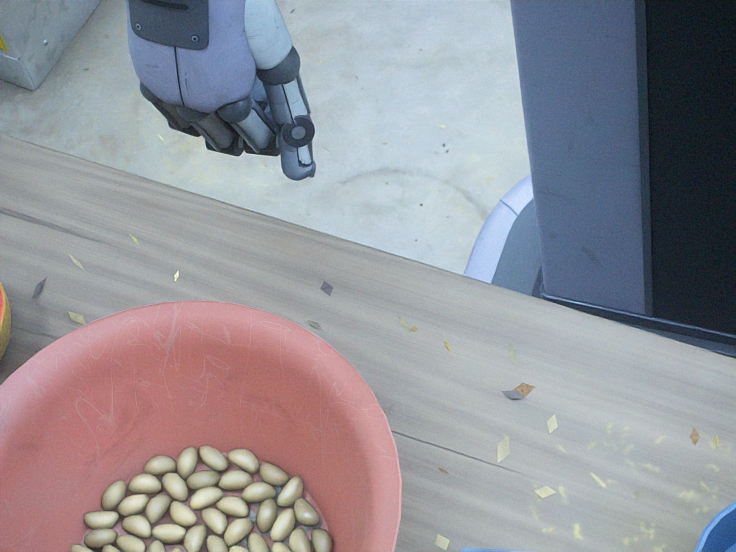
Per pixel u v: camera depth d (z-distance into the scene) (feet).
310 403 2.088
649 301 4.255
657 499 2.116
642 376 2.202
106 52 6.149
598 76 3.604
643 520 2.105
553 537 2.109
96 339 2.112
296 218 5.684
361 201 5.683
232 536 2.131
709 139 3.657
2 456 2.077
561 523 2.117
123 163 5.893
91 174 2.480
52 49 6.102
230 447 2.206
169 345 2.122
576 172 3.913
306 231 2.381
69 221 2.444
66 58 6.161
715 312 4.208
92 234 2.427
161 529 2.149
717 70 3.466
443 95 5.854
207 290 2.355
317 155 5.800
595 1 3.414
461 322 2.277
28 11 5.905
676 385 2.189
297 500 2.149
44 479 2.128
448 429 2.201
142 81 2.405
